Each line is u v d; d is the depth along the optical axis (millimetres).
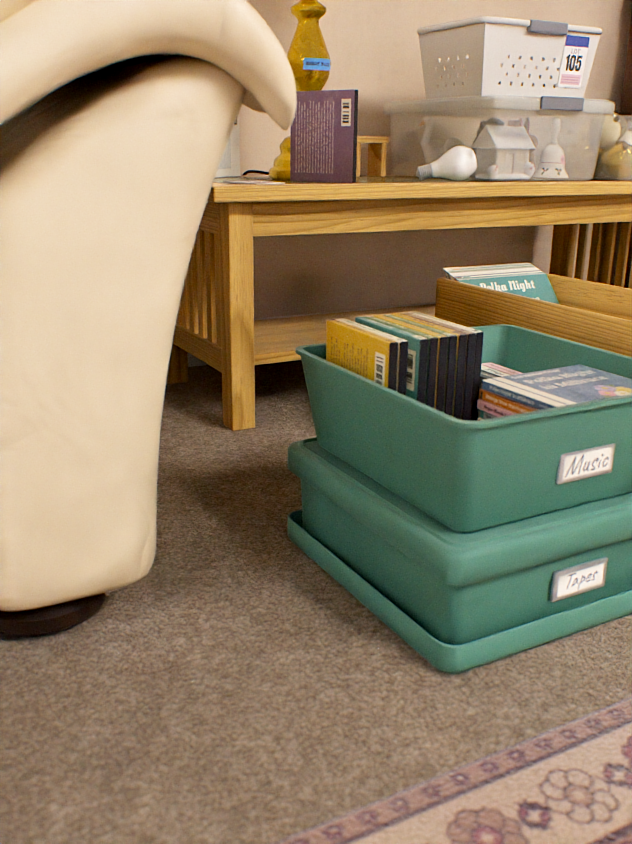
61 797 599
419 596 774
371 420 813
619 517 785
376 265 1932
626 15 2079
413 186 1371
